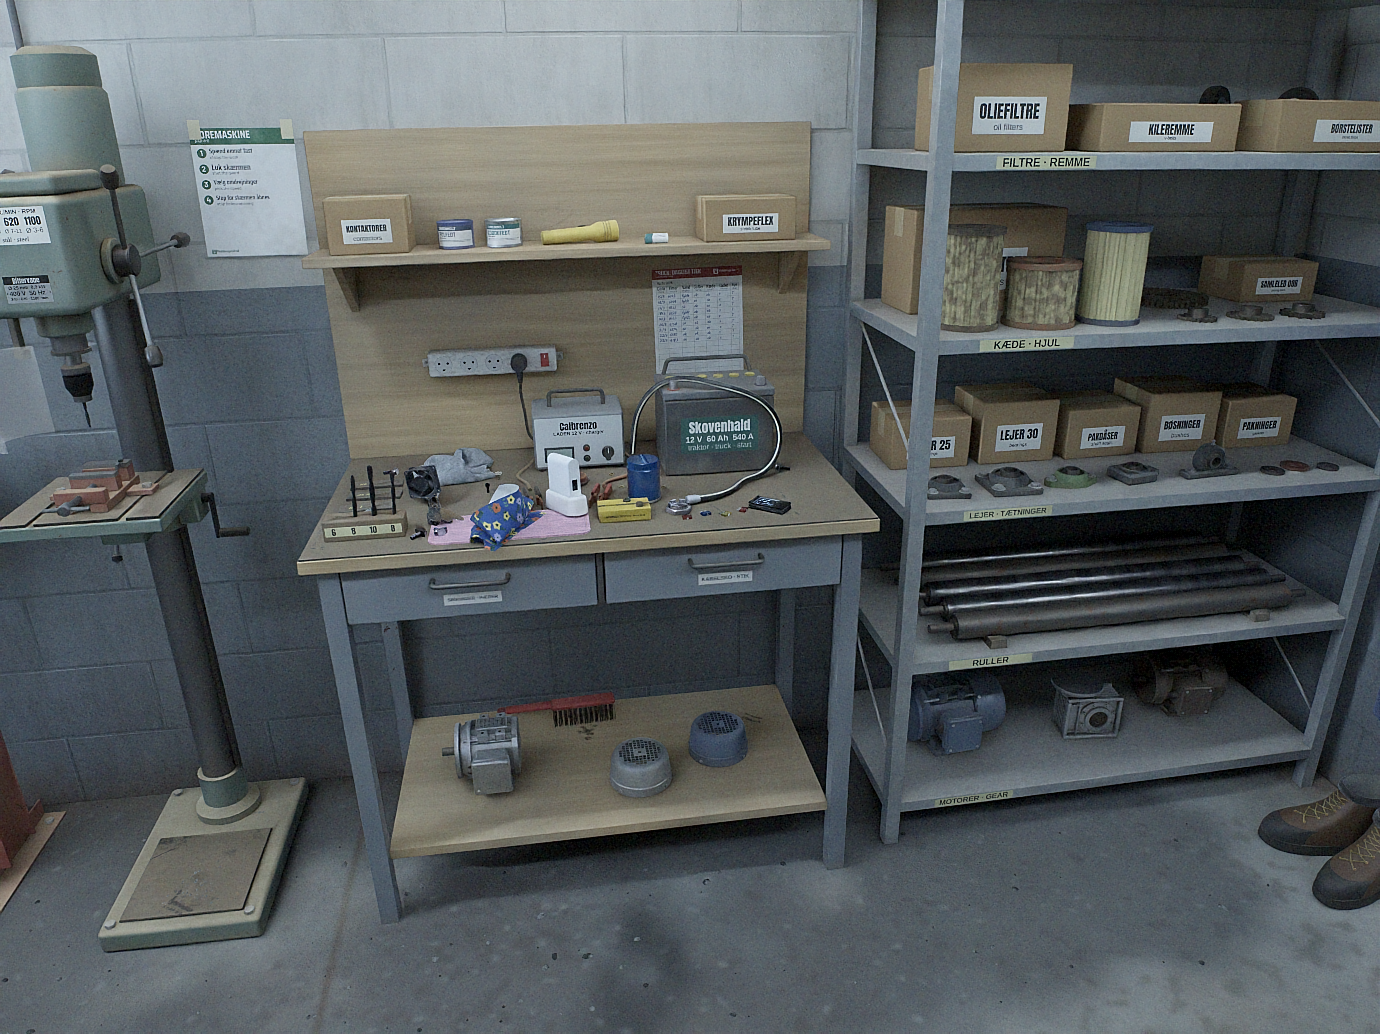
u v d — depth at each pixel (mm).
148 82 1923
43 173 1596
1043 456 2299
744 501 1968
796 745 2395
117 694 2402
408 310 2154
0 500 2181
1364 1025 1813
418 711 2555
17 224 1575
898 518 2567
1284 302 2242
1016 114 1828
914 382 1921
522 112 2058
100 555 2266
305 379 2193
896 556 2610
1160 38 2209
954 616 2230
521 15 1988
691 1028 1851
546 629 2525
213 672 2251
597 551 1811
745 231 2057
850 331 2315
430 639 2483
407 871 2258
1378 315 2088
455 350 2181
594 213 2140
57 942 2052
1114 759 2423
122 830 2393
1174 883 2182
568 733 2455
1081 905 2128
